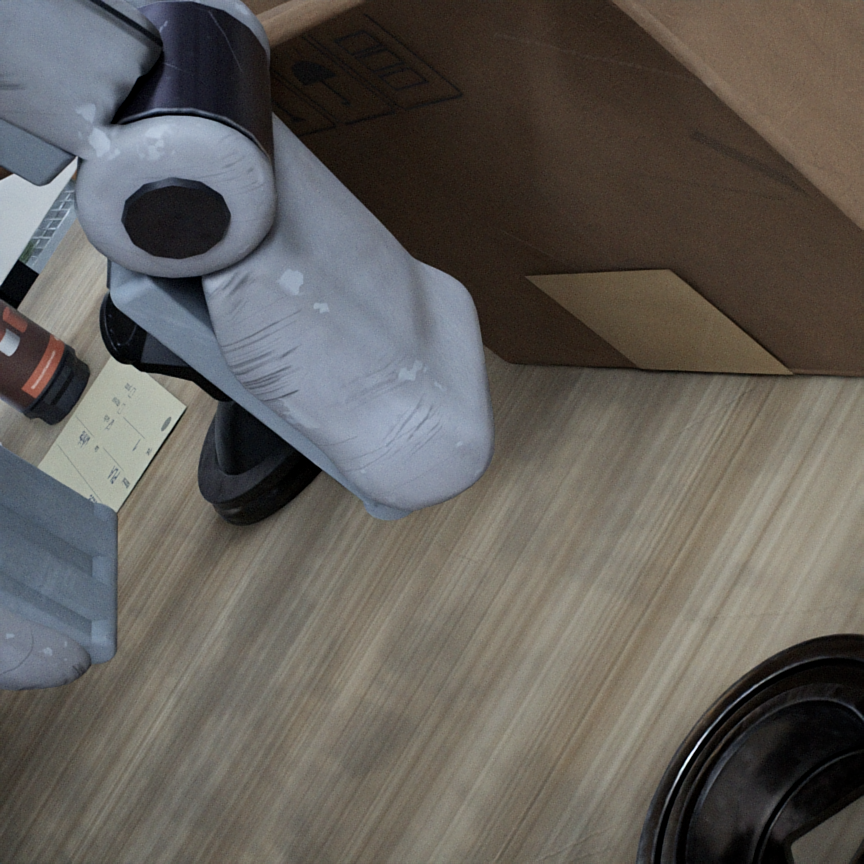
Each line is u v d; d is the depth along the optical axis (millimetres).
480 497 354
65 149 104
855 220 227
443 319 133
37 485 150
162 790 394
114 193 106
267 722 372
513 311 339
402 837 307
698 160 236
